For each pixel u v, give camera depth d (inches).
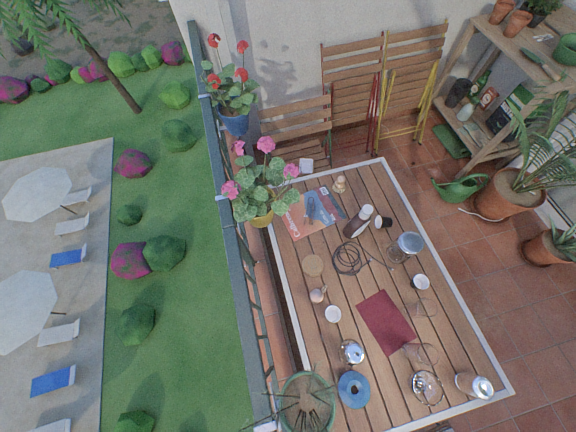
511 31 58.36
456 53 70.64
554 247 64.02
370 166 50.90
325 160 65.50
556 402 56.26
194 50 46.71
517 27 57.21
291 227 45.30
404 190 81.30
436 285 40.30
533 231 73.93
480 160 73.38
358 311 38.93
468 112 76.27
